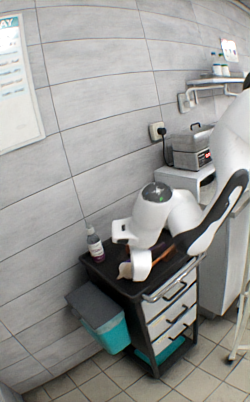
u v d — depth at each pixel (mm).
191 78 1375
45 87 839
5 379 902
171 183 1209
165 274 763
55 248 1017
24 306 953
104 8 887
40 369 1055
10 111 764
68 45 845
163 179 1243
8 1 601
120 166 1159
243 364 987
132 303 725
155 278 777
